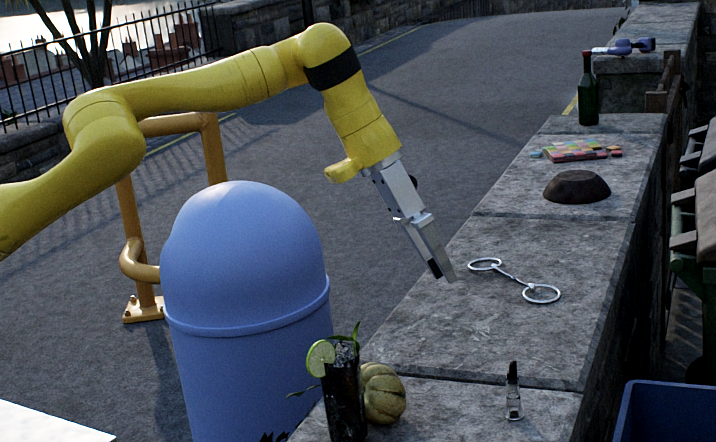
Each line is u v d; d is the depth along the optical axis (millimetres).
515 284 1778
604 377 1760
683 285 3857
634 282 2252
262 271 2183
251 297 2188
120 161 1093
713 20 5821
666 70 3515
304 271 2261
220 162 3518
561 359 1462
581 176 2241
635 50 4229
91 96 1104
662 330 3277
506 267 1867
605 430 1801
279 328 2239
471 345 1549
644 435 1562
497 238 2036
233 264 2168
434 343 1573
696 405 1504
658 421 1542
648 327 2761
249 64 1142
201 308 2209
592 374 1465
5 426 1411
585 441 1526
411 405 1383
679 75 3851
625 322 2022
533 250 1939
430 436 1291
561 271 1811
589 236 1983
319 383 2366
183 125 3449
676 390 1509
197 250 2189
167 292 2281
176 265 2221
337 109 1185
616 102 4155
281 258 2208
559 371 1425
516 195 2319
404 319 1681
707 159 2216
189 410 2417
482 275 1840
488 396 1384
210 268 2173
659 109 3088
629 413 1491
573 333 1545
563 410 1317
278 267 2202
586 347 1491
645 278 2579
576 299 1676
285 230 2236
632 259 2139
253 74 1141
